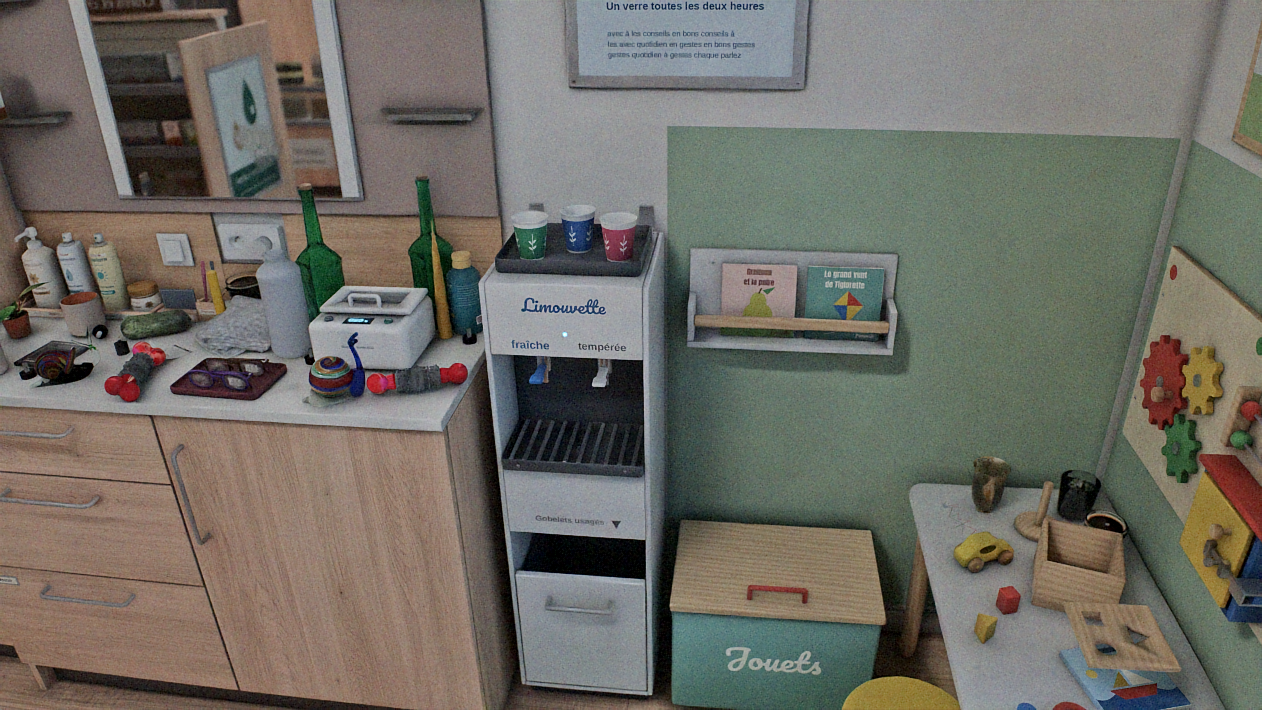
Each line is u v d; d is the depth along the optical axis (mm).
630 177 1856
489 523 1938
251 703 2135
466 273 1847
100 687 2175
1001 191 1774
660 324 1881
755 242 1888
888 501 2148
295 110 1838
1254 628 1372
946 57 1671
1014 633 1637
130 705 2125
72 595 1954
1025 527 1896
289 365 1792
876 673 2199
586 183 1874
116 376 1647
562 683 2103
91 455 1751
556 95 1796
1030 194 1770
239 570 1846
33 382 1742
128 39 1808
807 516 2197
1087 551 1759
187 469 1735
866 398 2027
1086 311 1867
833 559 2050
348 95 1822
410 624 1855
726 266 1893
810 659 1967
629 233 1685
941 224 1821
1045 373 1944
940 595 1735
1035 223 1795
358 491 1705
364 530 1749
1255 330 1415
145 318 1900
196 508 1780
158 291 2041
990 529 1915
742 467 2153
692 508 2227
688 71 1729
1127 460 1917
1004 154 1740
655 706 2122
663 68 1732
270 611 1891
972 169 1762
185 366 1795
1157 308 1772
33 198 2022
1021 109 1697
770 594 1950
